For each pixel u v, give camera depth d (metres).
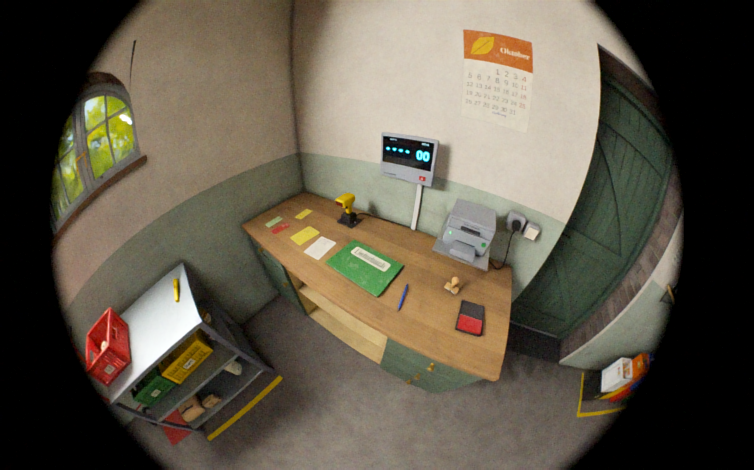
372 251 0.892
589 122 0.253
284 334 1.273
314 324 1.382
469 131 0.640
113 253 0.286
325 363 1.105
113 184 0.253
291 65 0.927
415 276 0.773
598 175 0.422
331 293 0.704
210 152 0.761
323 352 1.180
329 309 1.036
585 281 0.650
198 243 0.842
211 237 0.921
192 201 0.751
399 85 0.697
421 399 0.852
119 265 0.324
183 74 0.393
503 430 0.451
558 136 0.395
